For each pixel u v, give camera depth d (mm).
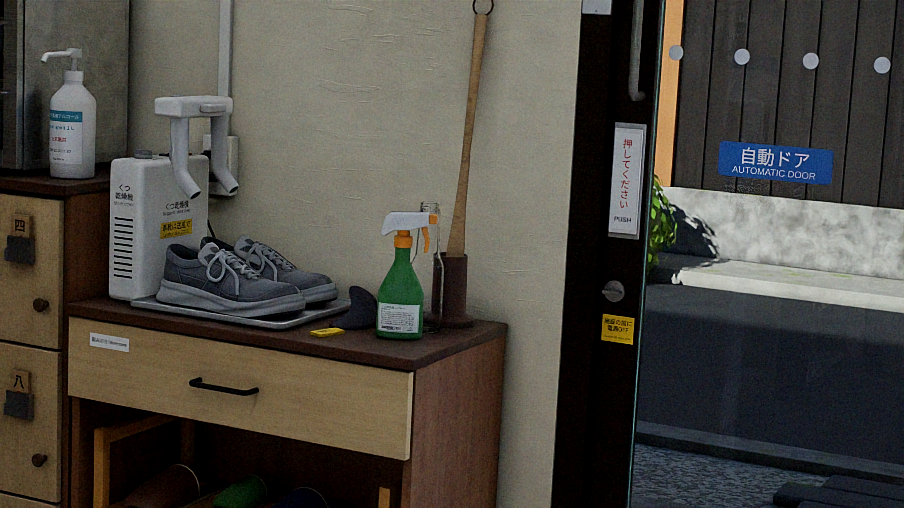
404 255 2704
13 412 2965
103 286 2995
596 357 2892
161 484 2979
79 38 3059
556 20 2812
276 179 3118
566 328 2880
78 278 2925
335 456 3108
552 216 2861
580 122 2820
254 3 3092
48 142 3012
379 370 2608
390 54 2970
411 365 2575
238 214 3168
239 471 3217
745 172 2735
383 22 2969
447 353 2688
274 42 3082
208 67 3159
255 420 2732
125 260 2898
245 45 3113
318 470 3130
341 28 3011
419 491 2660
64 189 2857
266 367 2709
